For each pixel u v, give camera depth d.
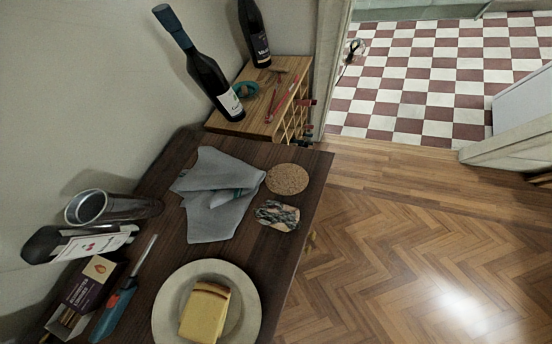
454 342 0.777
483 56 1.429
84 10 0.255
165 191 0.387
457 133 1.186
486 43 1.482
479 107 1.241
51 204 0.292
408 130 1.255
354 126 1.344
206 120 0.571
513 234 0.906
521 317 0.777
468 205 0.994
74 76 0.268
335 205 1.115
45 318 0.313
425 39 1.622
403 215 1.027
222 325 0.254
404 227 1.000
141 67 0.347
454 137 1.178
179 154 0.426
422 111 1.303
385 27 1.791
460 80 1.365
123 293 0.284
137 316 0.290
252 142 0.405
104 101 0.311
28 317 0.314
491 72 1.350
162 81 0.395
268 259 0.294
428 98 1.343
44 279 0.317
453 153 1.133
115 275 0.313
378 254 0.965
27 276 0.295
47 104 0.252
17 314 0.299
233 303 0.271
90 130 0.307
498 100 1.157
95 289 0.297
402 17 1.768
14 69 0.219
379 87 1.468
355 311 0.878
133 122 0.368
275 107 0.524
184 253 0.322
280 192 0.335
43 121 0.254
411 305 0.853
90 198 0.282
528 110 0.950
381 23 1.830
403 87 1.427
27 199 0.265
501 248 0.889
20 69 0.223
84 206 0.277
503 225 0.929
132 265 0.328
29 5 0.214
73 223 0.246
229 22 0.521
